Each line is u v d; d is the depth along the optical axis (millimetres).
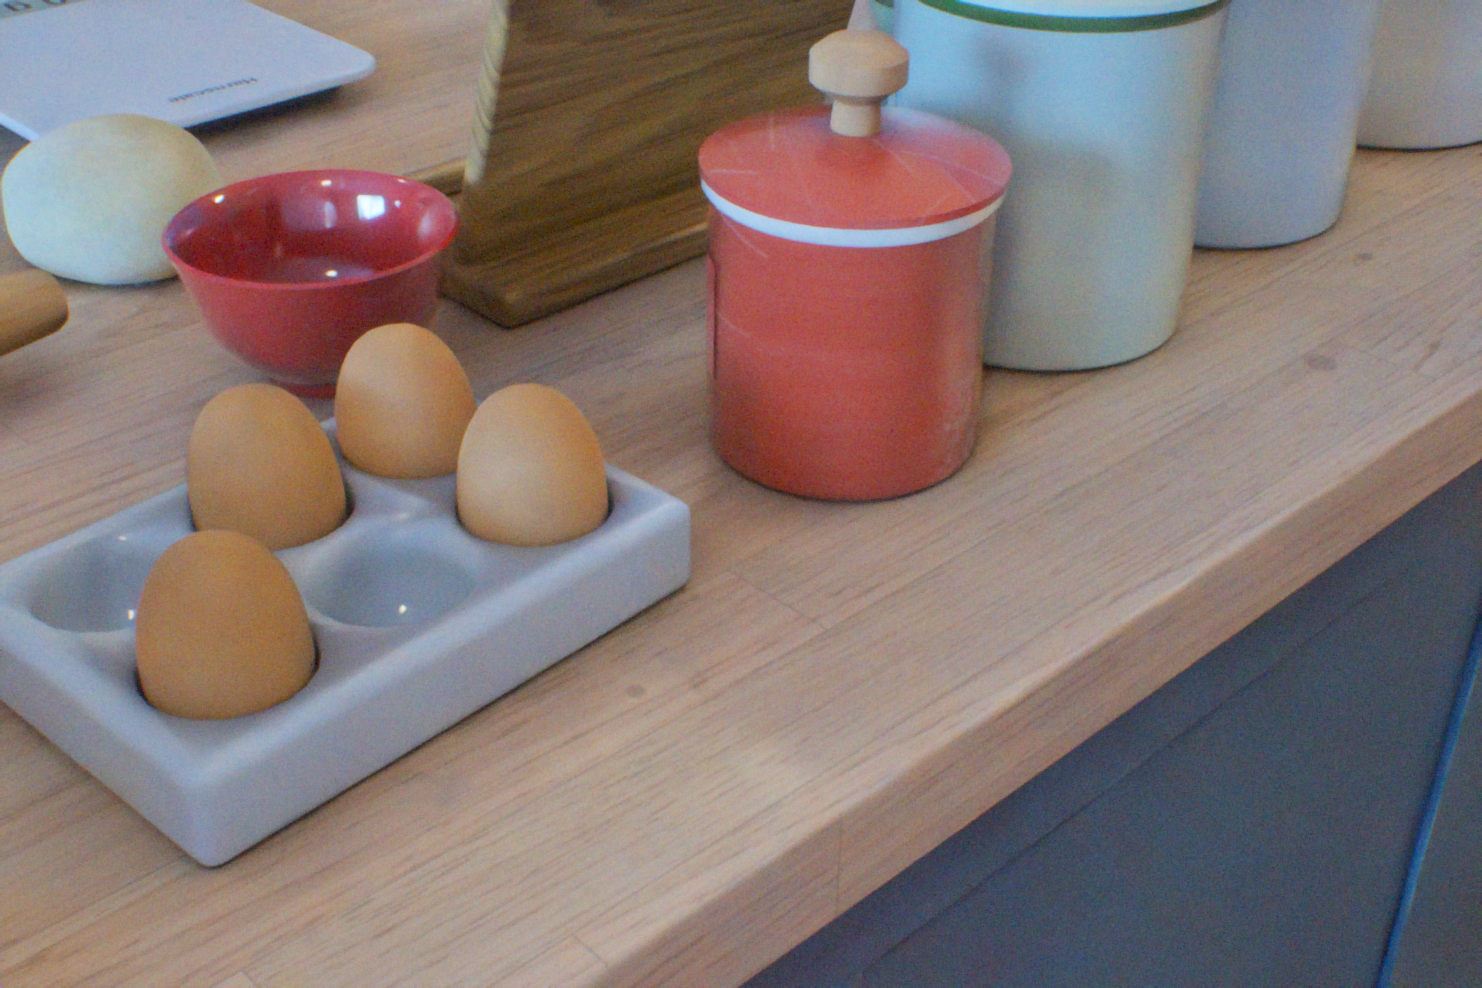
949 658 520
